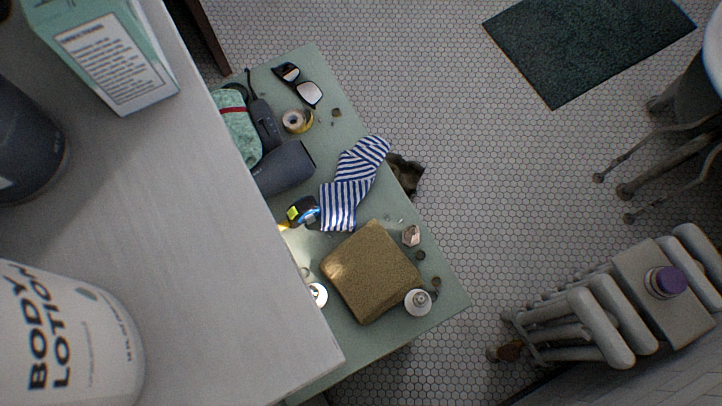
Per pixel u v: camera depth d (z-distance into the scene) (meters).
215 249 0.281
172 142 0.302
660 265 1.119
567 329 1.247
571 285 1.551
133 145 0.301
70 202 0.290
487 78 2.006
